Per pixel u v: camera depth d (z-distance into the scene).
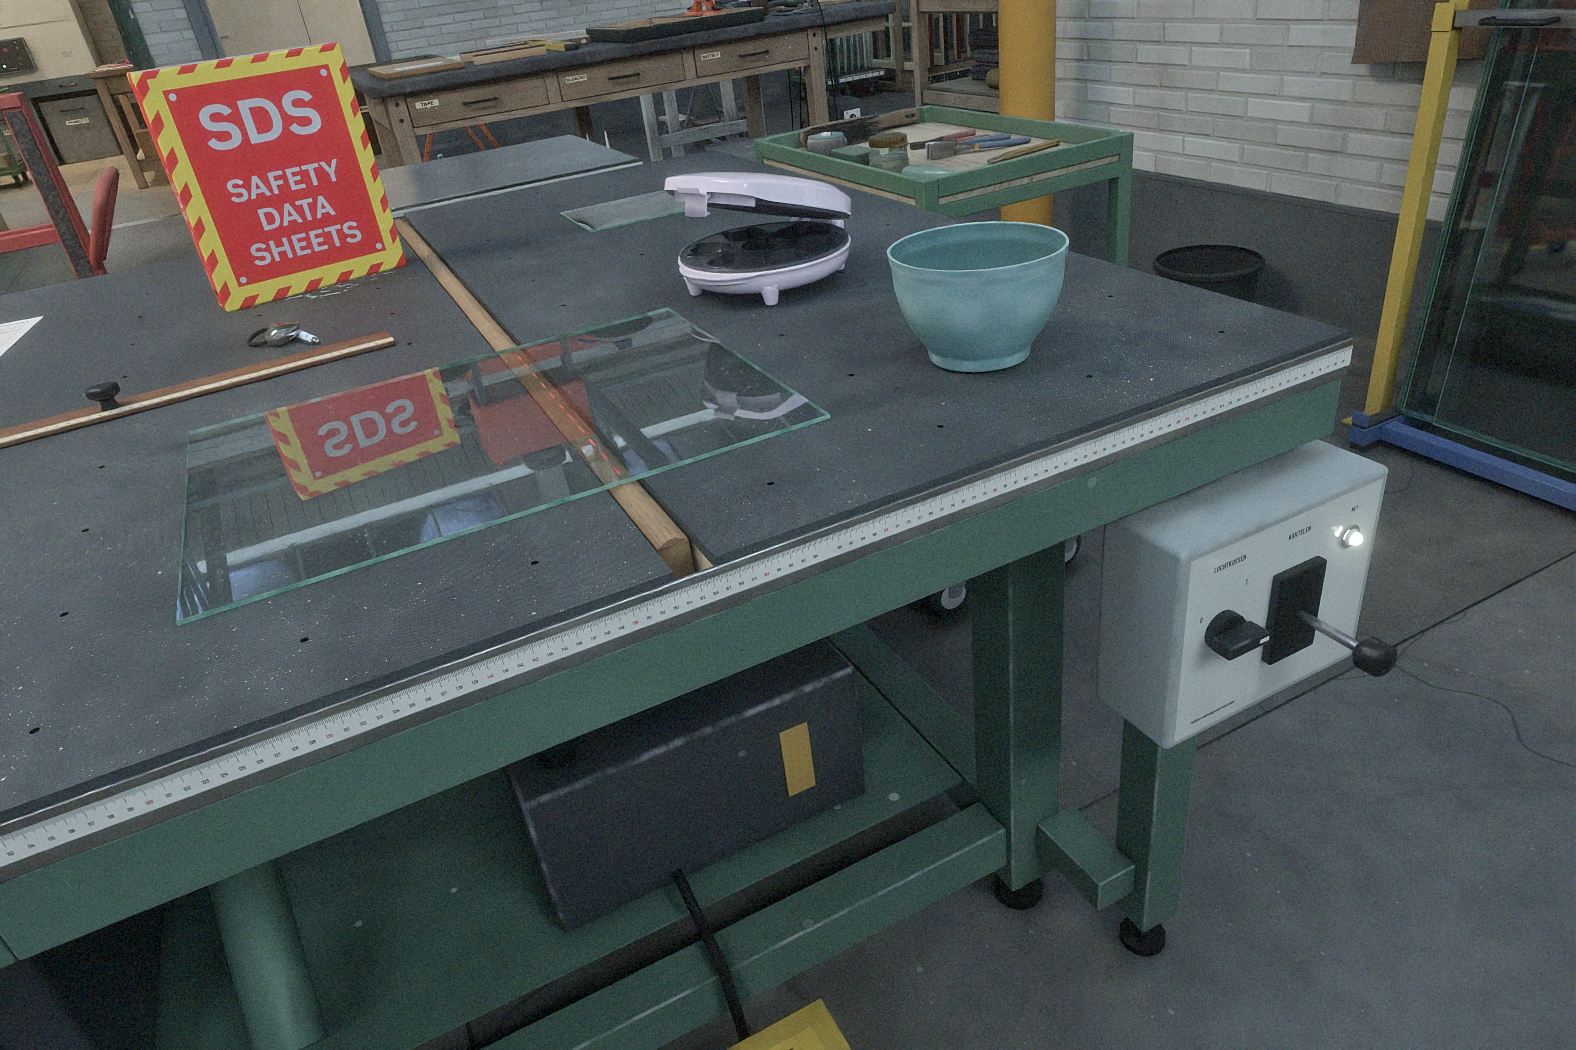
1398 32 2.342
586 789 1.185
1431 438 2.340
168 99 1.303
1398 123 2.498
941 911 1.445
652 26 4.367
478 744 0.682
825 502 0.759
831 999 1.345
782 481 0.797
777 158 1.981
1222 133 2.966
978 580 1.198
